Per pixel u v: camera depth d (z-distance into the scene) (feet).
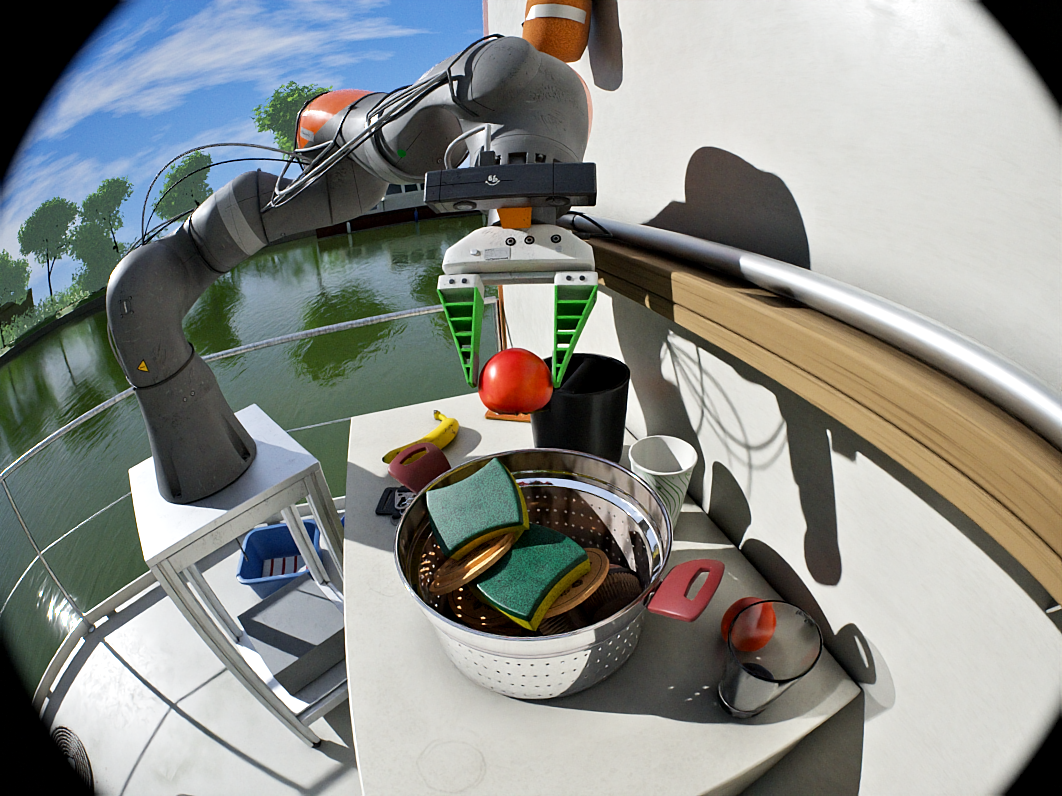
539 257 1.143
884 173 0.792
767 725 1.034
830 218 1.015
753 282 1.152
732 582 1.570
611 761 1.011
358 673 1.268
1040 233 0.424
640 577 1.520
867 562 1.082
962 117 0.503
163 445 1.966
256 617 3.118
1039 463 0.293
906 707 0.858
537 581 1.230
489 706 1.191
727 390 1.669
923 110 0.599
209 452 2.135
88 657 2.711
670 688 1.213
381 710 1.152
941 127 0.574
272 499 2.252
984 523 0.370
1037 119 0.285
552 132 1.142
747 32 0.997
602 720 1.137
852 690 1.057
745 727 1.045
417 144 1.471
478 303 1.179
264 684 2.370
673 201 1.711
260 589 4.098
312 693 2.859
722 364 1.668
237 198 1.740
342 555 2.737
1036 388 0.433
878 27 0.576
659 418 2.232
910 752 0.784
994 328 0.617
